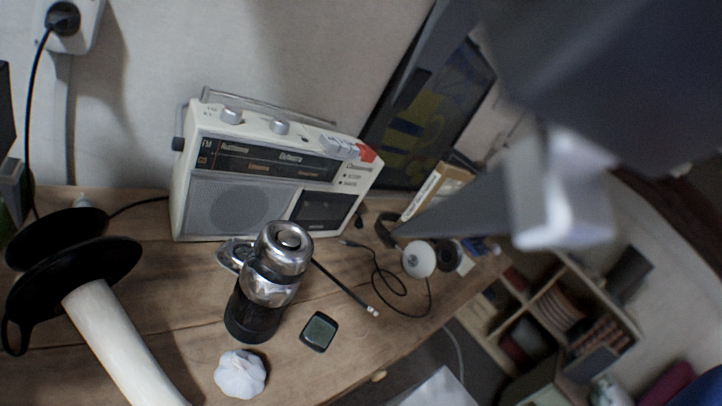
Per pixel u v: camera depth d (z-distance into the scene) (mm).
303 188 391
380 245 585
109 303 153
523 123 1180
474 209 66
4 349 97
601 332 1039
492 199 59
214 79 337
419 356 1276
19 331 117
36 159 218
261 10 311
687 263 975
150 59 264
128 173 332
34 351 118
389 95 550
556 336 1265
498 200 57
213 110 287
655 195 816
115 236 158
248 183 324
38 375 108
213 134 254
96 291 148
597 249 1428
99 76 231
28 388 94
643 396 954
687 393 69
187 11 256
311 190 442
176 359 207
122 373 134
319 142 377
